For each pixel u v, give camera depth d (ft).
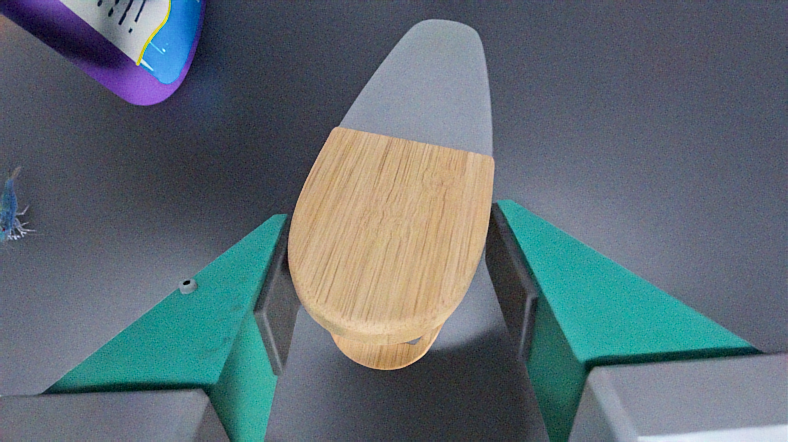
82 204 0.489
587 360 0.185
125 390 0.187
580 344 0.193
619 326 0.201
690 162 0.452
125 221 0.482
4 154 0.509
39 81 0.524
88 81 0.519
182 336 0.215
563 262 0.249
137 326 0.224
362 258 0.276
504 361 0.428
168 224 0.478
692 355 0.183
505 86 0.482
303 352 0.442
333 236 0.286
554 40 0.489
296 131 0.488
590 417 0.169
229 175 0.484
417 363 0.433
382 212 0.301
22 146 0.509
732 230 0.436
